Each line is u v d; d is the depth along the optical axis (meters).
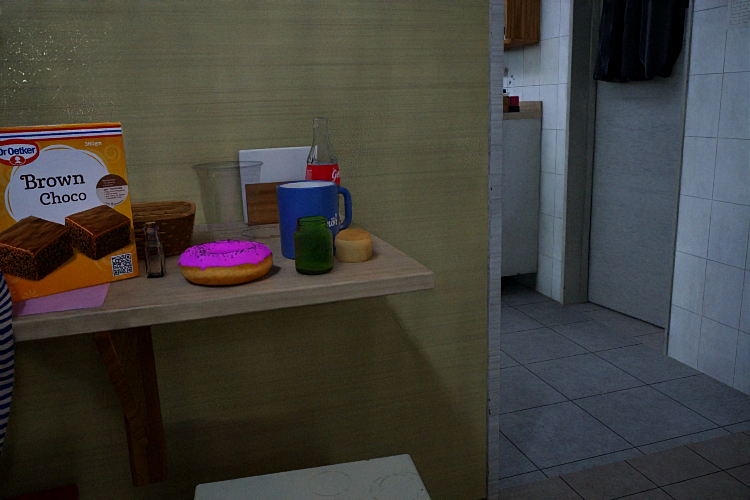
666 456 1.667
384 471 0.859
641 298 2.645
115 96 0.994
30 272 0.664
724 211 2.001
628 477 1.581
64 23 0.951
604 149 2.723
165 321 0.644
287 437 1.210
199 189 1.063
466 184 1.216
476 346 1.300
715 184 2.024
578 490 1.536
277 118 1.079
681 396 1.994
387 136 1.147
